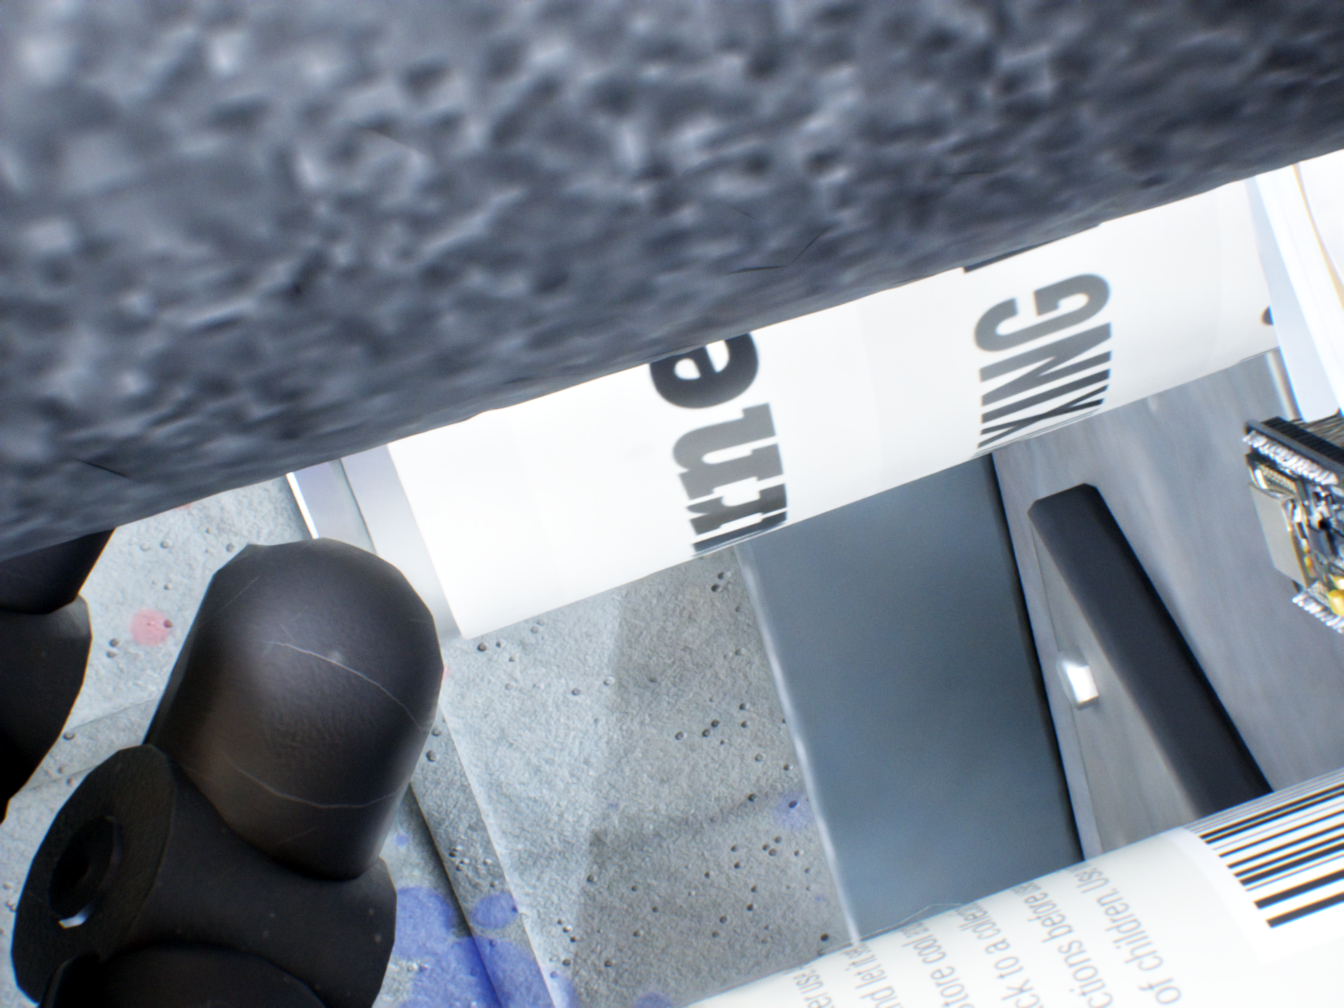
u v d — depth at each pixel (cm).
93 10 7.4
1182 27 8.1
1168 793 63.3
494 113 7.7
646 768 86.0
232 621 20.3
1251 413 52.8
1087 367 31.6
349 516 29.8
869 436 31.3
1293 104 8.6
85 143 7.5
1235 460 55.1
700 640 84.0
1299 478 45.9
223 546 78.7
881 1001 35.4
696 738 85.9
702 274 8.4
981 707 84.3
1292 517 46.1
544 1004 90.2
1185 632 64.3
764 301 8.8
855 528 80.0
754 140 8.0
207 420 8.4
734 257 8.4
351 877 20.4
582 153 7.9
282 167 7.7
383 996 88.3
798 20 7.8
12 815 81.9
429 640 20.7
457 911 87.4
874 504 79.7
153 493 8.7
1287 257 27.3
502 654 82.7
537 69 7.7
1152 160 8.6
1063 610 67.8
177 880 19.6
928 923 37.3
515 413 29.6
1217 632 61.3
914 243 8.7
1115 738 67.1
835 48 7.8
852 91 8.0
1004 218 8.7
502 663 82.9
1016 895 37.0
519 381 8.8
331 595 20.3
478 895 87.3
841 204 8.3
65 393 8.1
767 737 86.4
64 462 8.3
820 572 80.5
